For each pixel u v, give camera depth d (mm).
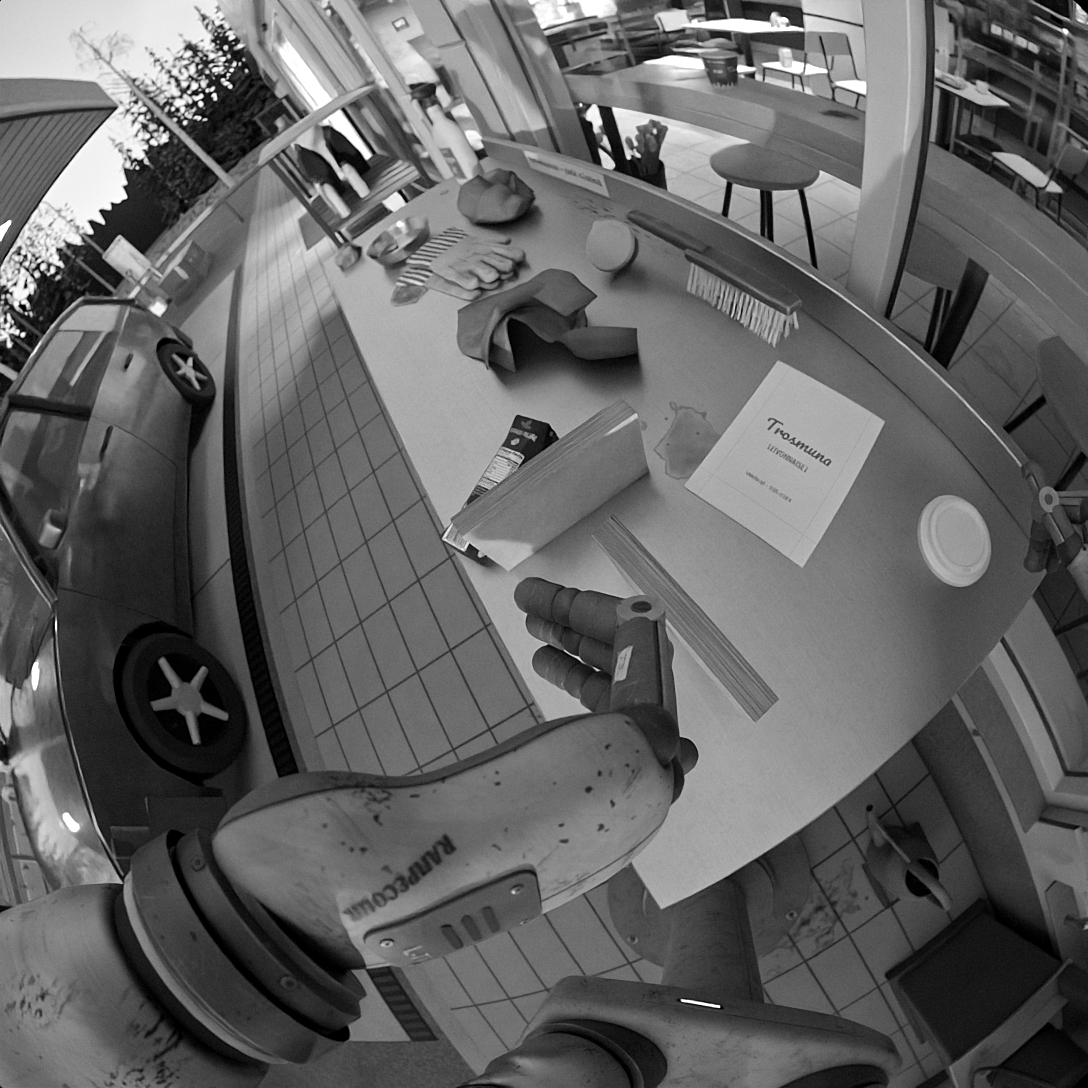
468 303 650
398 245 803
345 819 70
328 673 1531
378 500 1724
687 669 376
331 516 1791
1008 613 271
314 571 1721
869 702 308
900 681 302
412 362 640
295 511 1891
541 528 431
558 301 482
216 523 2134
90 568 1168
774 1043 216
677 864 316
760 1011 268
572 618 162
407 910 67
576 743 93
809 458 397
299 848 64
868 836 811
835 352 423
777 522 389
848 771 294
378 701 1424
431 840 74
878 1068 137
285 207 4548
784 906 790
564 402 517
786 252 422
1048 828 319
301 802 72
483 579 473
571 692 184
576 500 423
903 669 304
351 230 2253
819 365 425
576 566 444
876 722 299
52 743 789
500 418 540
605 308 552
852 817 851
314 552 1757
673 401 471
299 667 1588
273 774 1466
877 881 745
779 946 771
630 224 607
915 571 326
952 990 345
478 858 76
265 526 1943
